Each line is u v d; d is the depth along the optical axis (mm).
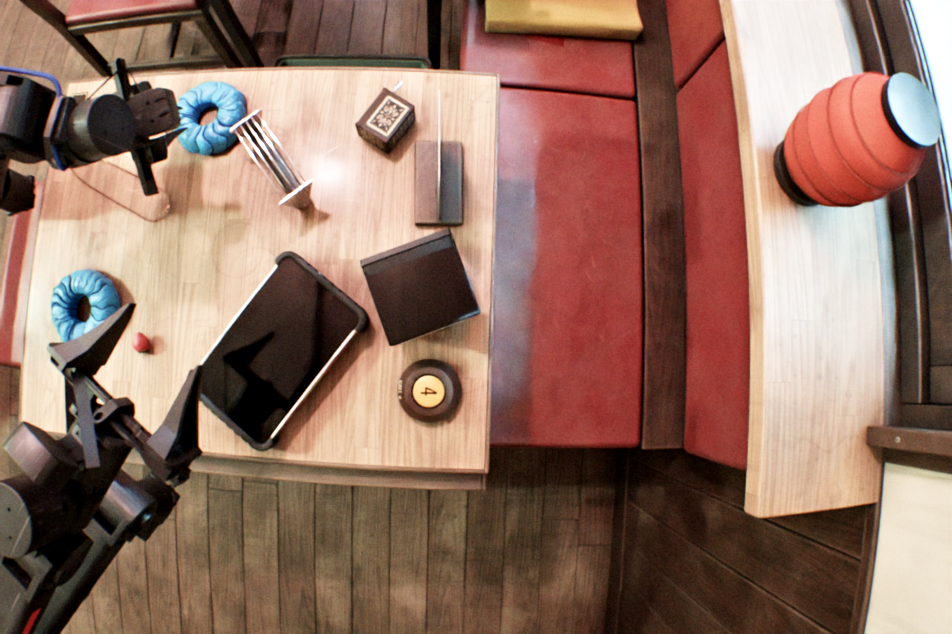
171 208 676
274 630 1260
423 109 716
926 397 462
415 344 680
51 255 655
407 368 660
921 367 465
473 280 694
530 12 986
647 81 1045
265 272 676
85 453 350
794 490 471
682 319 992
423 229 697
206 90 673
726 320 765
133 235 668
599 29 1004
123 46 1410
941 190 447
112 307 635
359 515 1316
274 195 688
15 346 872
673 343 986
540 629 1312
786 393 481
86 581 476
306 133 701
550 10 990
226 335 629
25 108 392
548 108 1017
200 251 673
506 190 991
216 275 671
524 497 1351
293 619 1268
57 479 317
